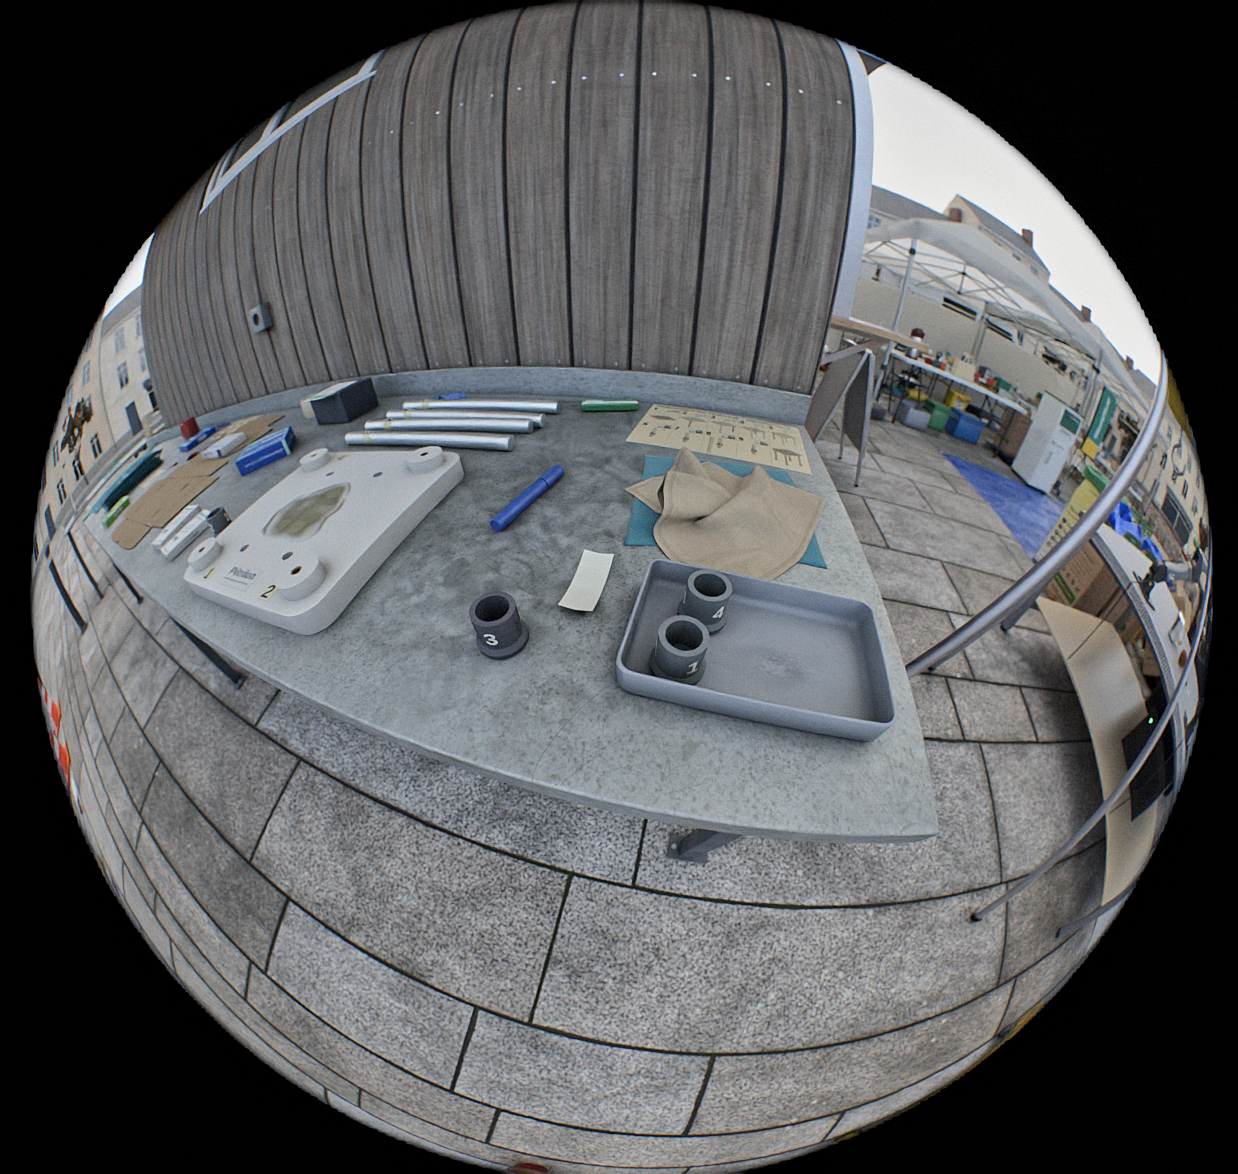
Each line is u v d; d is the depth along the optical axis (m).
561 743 0.228
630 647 0.275
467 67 0.204
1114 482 0.211
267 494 0.409
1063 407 1.994
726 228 0.463
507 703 0.246
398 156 0.372
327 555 0.312
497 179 0.436
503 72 0.235
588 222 0.493
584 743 0.228
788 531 0.392
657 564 0.315
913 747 0.221
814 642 0.286
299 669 0.251
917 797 0.194
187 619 0.274
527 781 0.211
